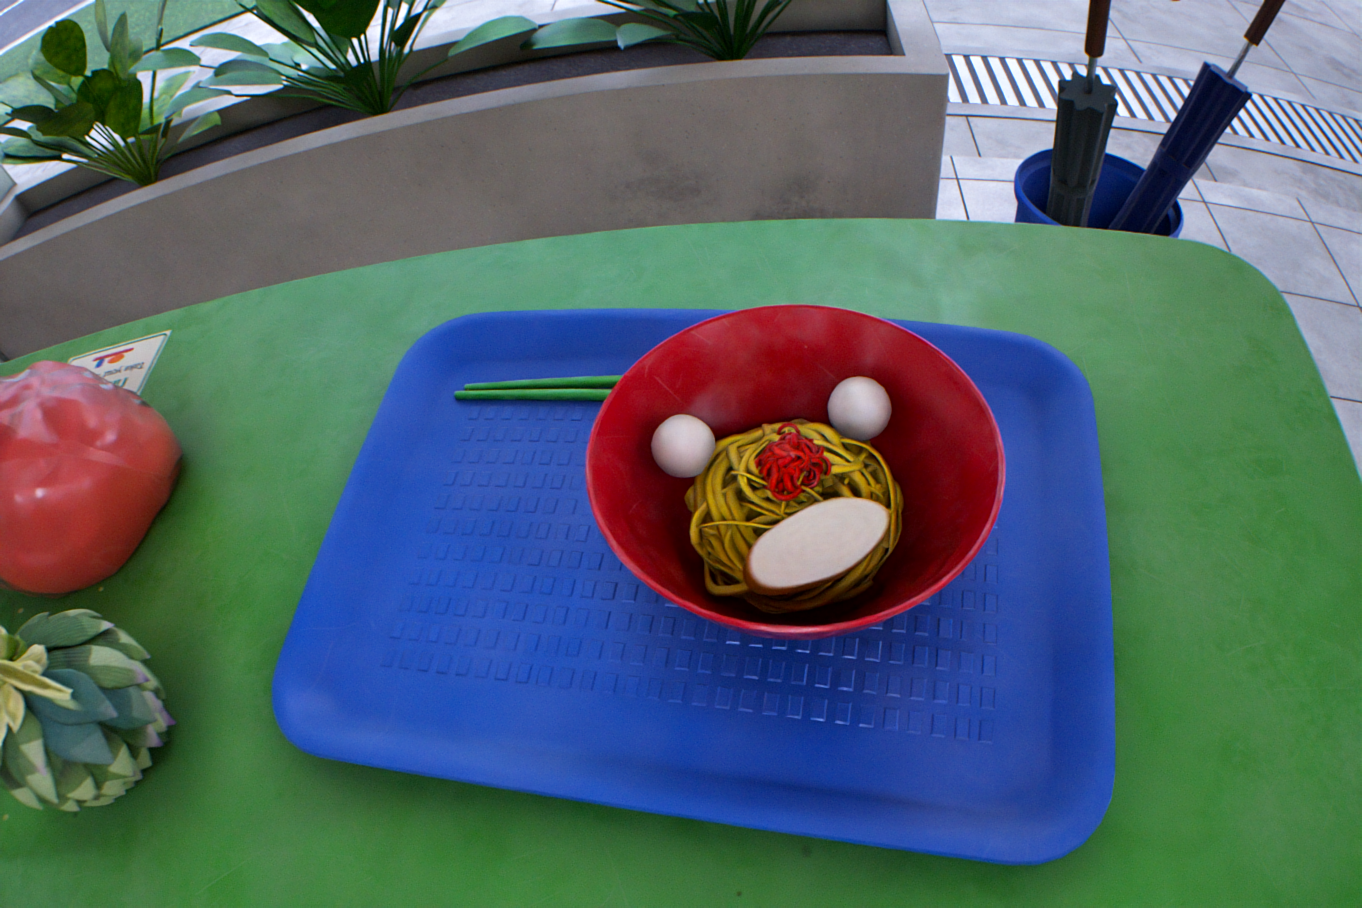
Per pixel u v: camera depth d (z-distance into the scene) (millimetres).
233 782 424
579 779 360
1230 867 309
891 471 381
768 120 1050
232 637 459
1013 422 402
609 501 353
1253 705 330
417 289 542
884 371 362
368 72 1106
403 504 459
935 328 412
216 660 456
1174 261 430
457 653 416
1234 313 408
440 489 458
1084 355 416
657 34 951
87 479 438
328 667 427
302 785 414
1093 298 430
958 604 372
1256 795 316
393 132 1117
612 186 1201
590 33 1060
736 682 381
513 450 456
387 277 555
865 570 351
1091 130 693
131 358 597
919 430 362
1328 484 358
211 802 422
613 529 341
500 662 408
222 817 417
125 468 458
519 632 413
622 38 966
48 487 425
